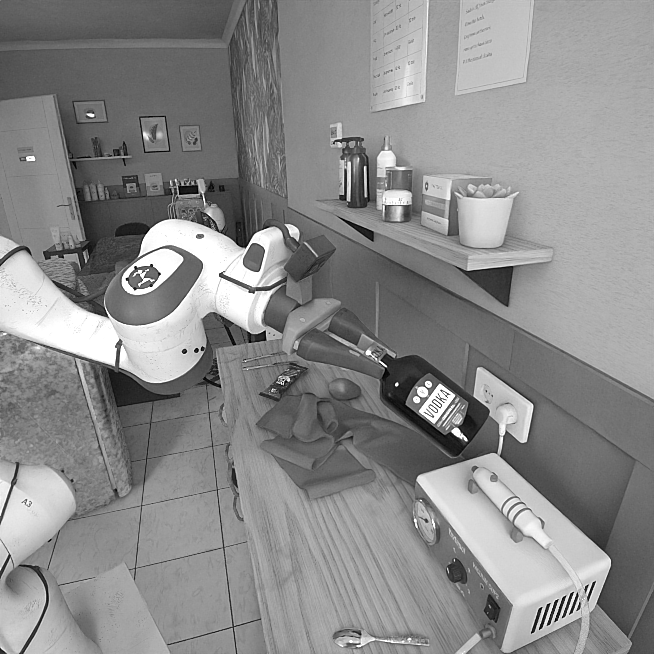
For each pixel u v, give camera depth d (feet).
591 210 1.876
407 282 3.664
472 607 1.907
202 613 4.570
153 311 1.420
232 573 5.037
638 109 1.591
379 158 3.311
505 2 2.145
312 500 2.654
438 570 2.171
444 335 3.263
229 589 4.844
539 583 1.673
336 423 3.199
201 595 4.771
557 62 1.916
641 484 1.769
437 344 3.383
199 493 6.285
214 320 12.780
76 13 11.541
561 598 1.698
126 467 6.081
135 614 2.574
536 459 2.446
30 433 5.115
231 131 16.914
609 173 1.761
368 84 3.912
